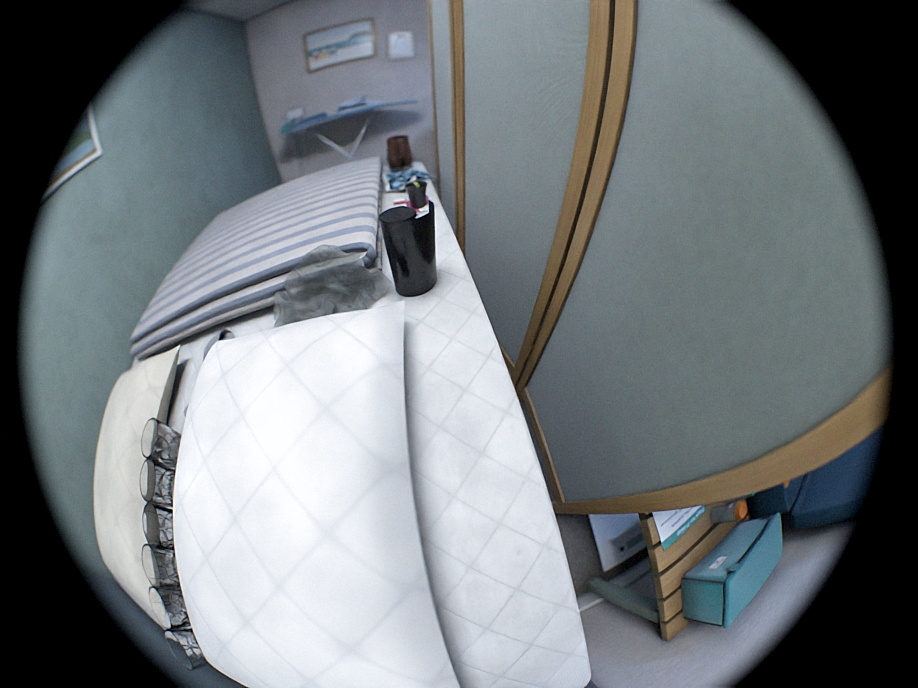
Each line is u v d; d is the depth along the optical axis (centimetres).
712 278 15.5
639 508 27.5
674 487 21.2
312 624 10.3
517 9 14.5
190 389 36.2
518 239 54.2
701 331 18.2
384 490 20.9
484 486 29.2
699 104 7.7
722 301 14.8
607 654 16.8
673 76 7.9
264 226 58.8
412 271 43.8
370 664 8.6
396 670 8.7
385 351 31.3
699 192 13.6
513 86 29.6
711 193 12.2
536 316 58.9
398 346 34.4
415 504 27.9
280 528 15.7
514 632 16.7
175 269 55.6
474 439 32.9
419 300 48.3
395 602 14.1
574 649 13.4
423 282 46.9
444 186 92.0
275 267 43.3
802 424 5.4
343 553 15.7
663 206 19.0
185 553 10.4
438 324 44.6
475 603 19.8
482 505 27.7
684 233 17.5
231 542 13.8
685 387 21.2
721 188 10.9
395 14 73.6
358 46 94.4
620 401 34.3
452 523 26.4
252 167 126.4
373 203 59.3
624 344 32.0
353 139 171.7
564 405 54.3
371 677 7.5
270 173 156.1
